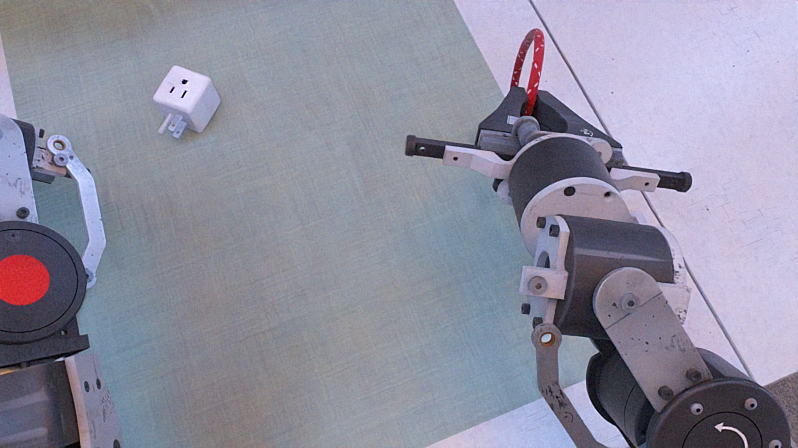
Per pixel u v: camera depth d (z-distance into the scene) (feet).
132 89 2.047
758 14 2.200
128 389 1.694
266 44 2.120
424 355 1.739
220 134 1.989
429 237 1.869
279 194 1.914
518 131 1.206
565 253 0.886
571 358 1.741
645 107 2.052
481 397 1.699
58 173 1.171
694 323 1.787
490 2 2.204
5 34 2.120
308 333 1.757
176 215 1.883
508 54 2.123
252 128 1.999
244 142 1.979
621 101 2.059
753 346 1.764
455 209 1.904
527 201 1.053
